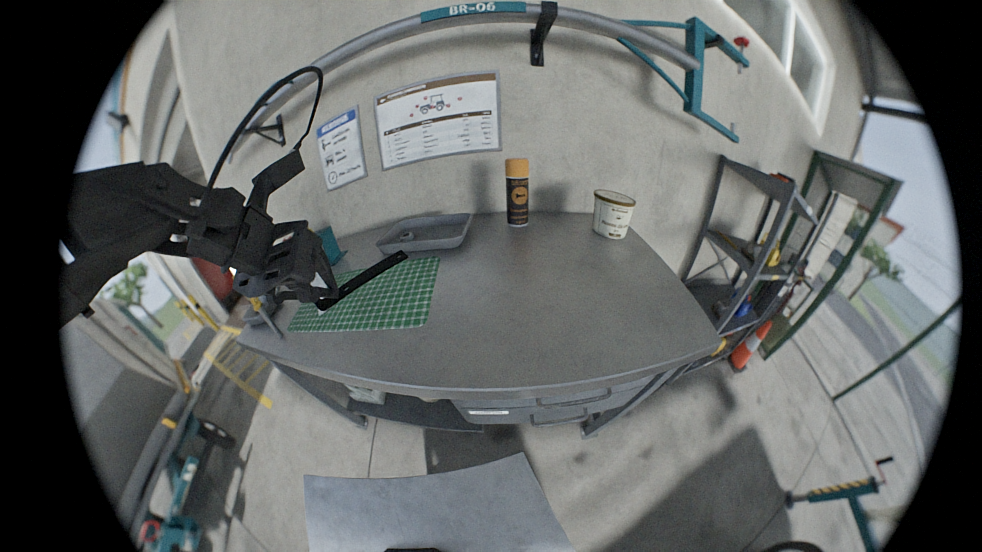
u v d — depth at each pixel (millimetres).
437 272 442
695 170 535
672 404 896
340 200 597
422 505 180
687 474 526
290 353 256
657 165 561
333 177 518
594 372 262
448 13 144
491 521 171
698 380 964
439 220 621
